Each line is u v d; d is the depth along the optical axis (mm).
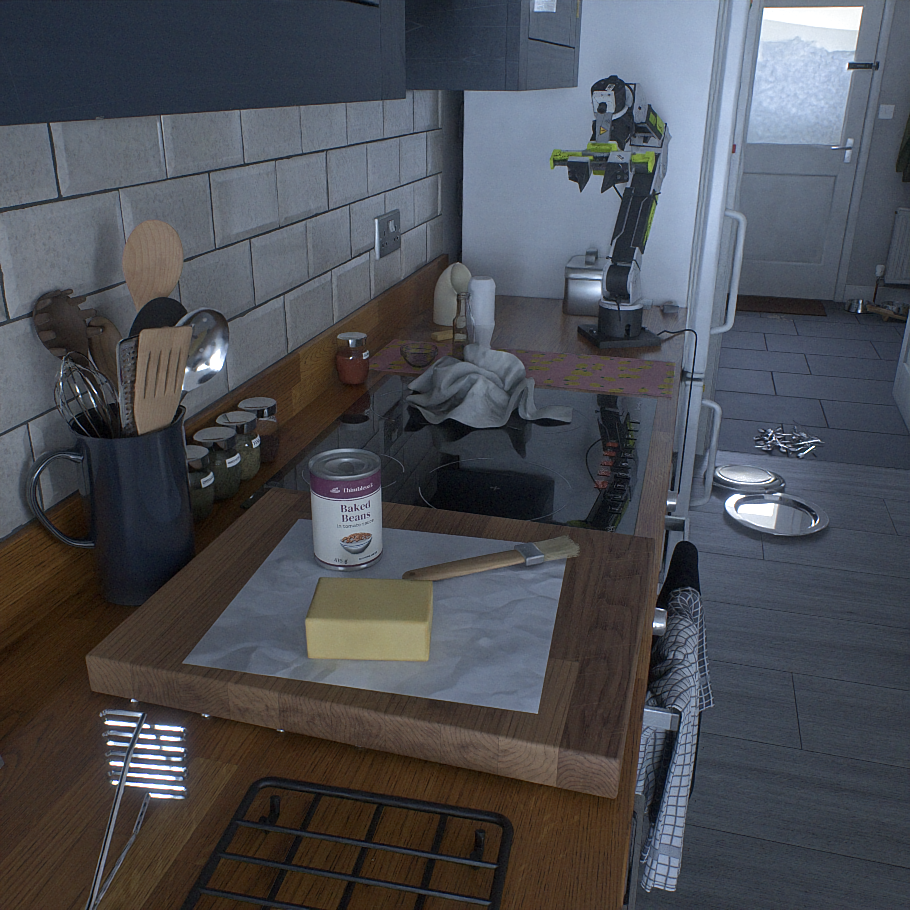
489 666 800
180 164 1120
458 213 2376
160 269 976
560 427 1464
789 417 4151
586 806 710
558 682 781
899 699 2269
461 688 771
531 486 1253
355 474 918
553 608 888
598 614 880
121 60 478
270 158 1357
